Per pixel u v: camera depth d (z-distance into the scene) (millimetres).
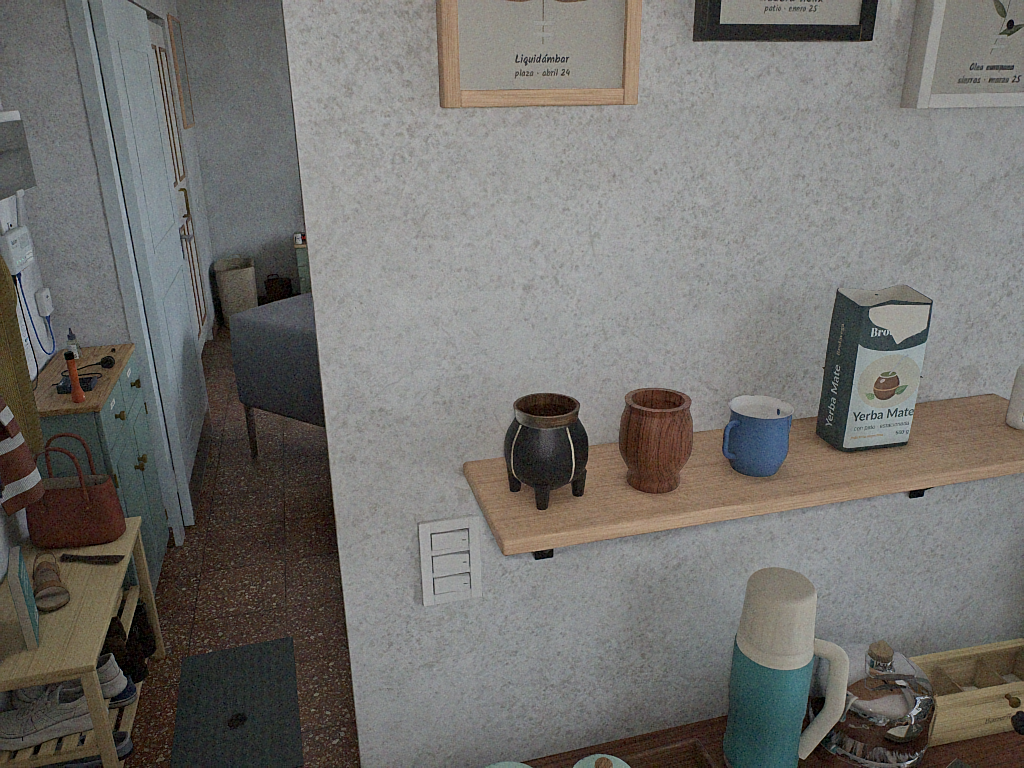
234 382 4880
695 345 960
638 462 831
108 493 2194
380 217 808
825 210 943
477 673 1044
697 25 816
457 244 839
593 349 925
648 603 1081
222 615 2727
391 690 1016
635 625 1088
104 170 2621
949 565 1215
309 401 3477
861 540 1147
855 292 932
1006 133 973
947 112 941
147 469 2804
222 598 2818
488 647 1034
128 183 2776
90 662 1768
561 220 860
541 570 1014
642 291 916
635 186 869
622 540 1032
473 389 902
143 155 3022
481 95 766
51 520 2169
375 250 818
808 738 1047
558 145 831
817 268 968
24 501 1808
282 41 5929
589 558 1028
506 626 1030
